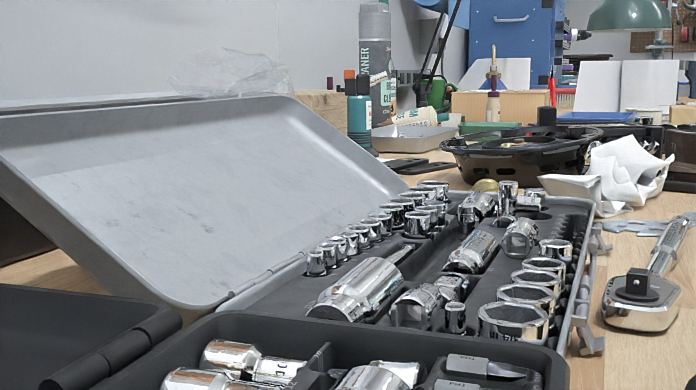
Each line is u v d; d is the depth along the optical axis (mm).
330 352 244
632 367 289
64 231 303
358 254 413
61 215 300
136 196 377
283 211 459
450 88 2118
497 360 228
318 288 340
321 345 248
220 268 365
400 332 239
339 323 248
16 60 678
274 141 556
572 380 278
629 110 1473
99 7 782
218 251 375
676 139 813
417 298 275
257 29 1128
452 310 278
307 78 1323
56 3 722
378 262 333
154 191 391
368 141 981
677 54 4837
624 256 458
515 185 494
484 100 1500
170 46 910
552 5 2483
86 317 279
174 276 336
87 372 202
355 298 295
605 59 4241
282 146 556
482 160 692
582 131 755
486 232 419
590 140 673
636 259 451
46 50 712
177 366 226
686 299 373
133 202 370
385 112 1378
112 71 807
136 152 420
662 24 1232
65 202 338
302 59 1297
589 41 5023
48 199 302
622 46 4951
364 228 424
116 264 295
